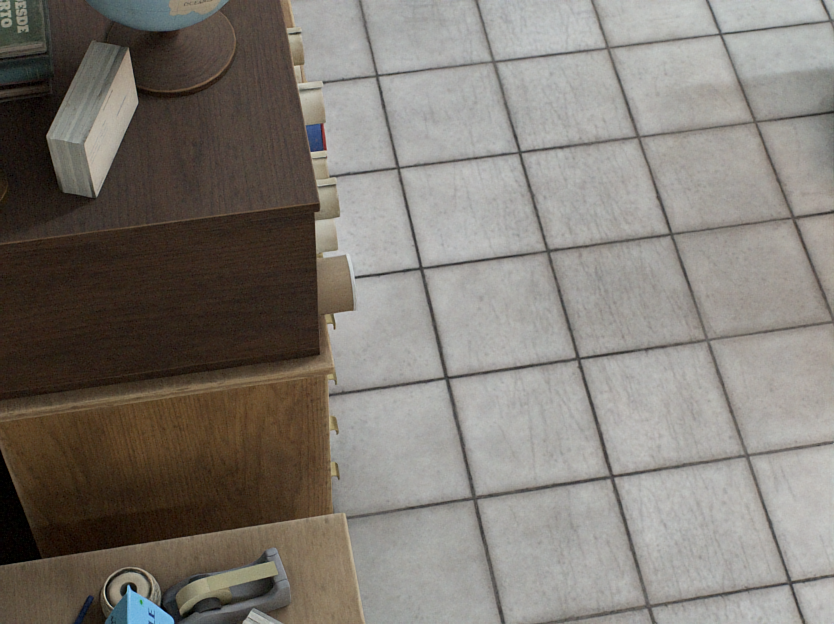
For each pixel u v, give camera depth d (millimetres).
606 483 3215
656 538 3151
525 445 3258
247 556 2109
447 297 3455
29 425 2068
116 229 1781
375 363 3356
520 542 3137
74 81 1772
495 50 3859
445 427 3276
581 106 3768
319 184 1901
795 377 3368
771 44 3897
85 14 1958
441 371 3350
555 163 3670
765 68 3853
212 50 1909
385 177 3633
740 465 3247
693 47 3884
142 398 2050
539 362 3370
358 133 3702
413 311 3432
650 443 3269
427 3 3939
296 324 2013
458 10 3929
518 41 3878
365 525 3148
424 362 3361
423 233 3548
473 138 3704
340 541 2125
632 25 3919
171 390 2049
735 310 3458
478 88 3790
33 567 2091
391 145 3685
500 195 3614
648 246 3547
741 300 3473
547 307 3448
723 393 3341
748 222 3592
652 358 3384
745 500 3203
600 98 3784
